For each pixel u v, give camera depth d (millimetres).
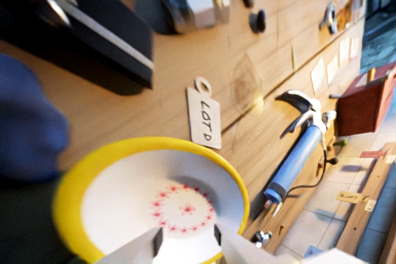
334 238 420
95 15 105
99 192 124
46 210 126
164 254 191
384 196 431
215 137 215
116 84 133
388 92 464
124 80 136
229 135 233
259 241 367
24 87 97
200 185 218
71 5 97
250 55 219
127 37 118
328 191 553
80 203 114
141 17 132
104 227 135
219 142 222
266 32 227
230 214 260
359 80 508
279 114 304
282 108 305
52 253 135
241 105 233
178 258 203
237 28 194
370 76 418
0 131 92
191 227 228
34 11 89
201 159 178
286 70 282
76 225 116
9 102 91
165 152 148
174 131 177
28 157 106
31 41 100
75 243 118
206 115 196
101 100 130
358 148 635
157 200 182
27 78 99
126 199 151
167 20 145
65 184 105
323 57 358
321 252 365
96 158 112
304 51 303
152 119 159
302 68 315
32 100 99
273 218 414
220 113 212
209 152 177
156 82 152
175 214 203
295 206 499
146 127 157
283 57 267
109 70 128
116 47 116
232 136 238
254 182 310
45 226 128
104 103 131
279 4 229
